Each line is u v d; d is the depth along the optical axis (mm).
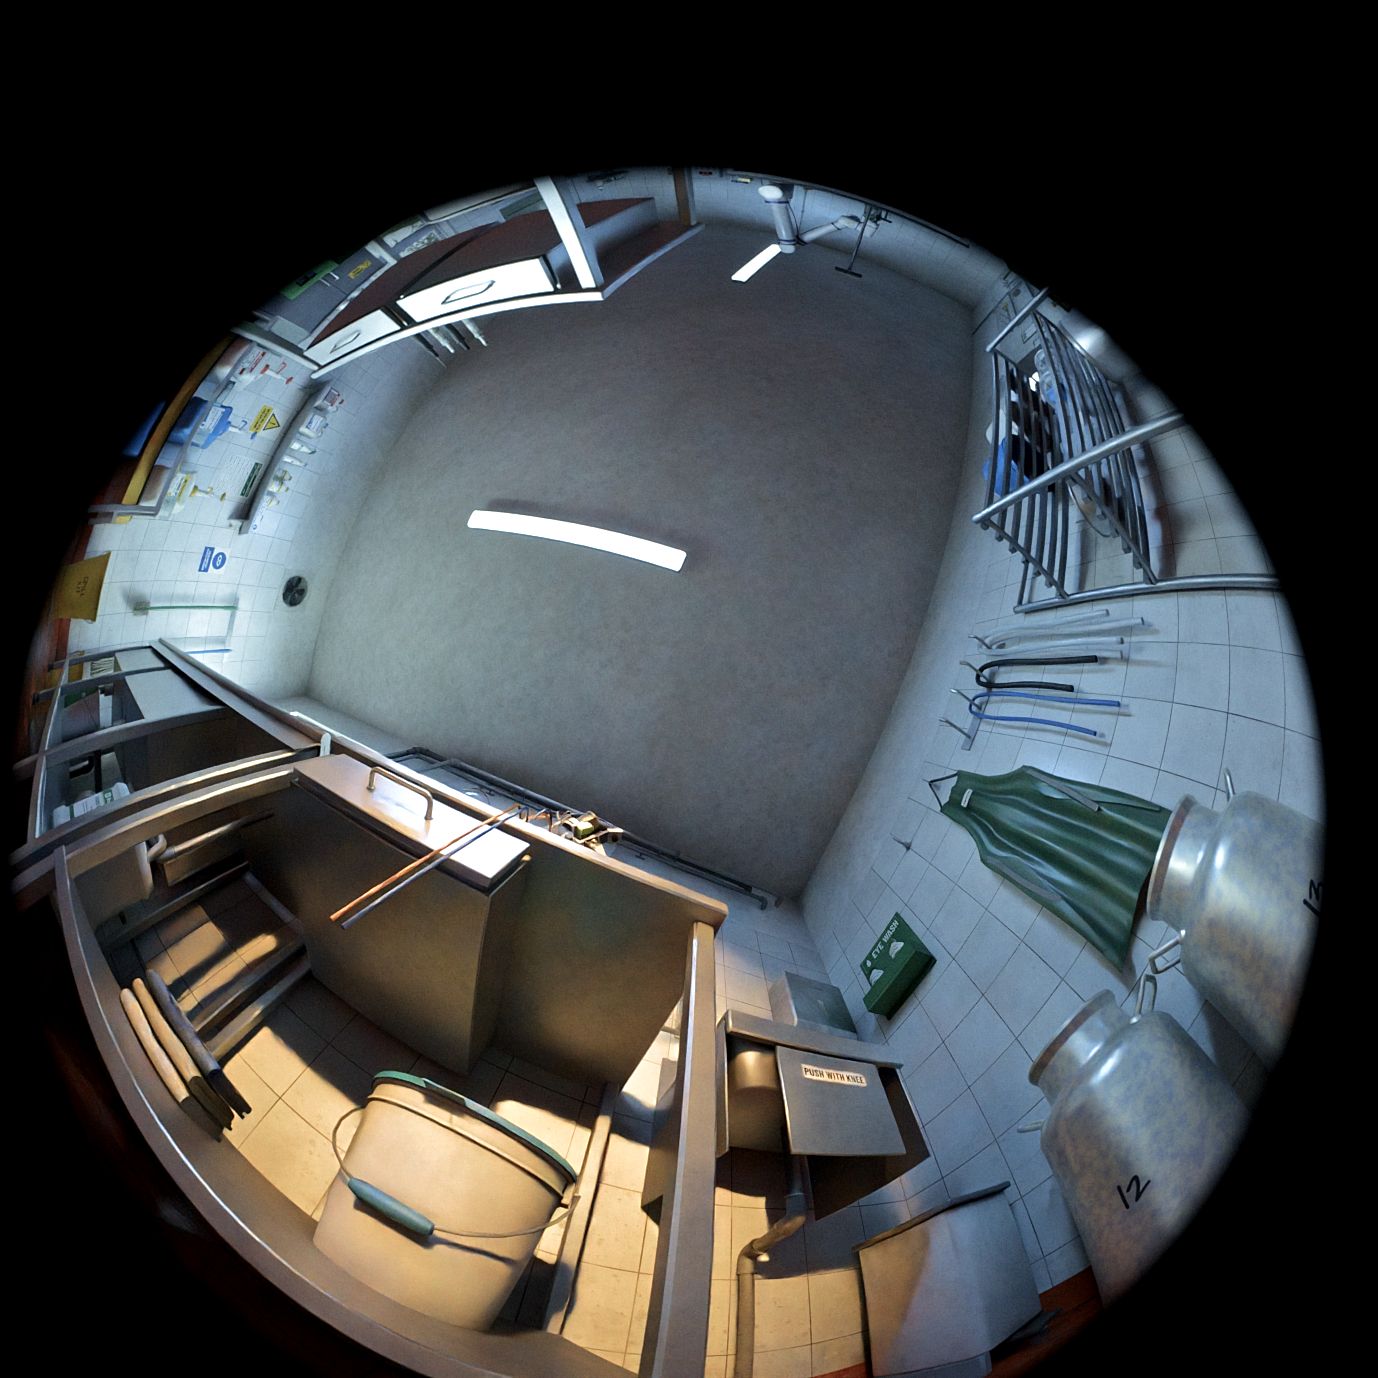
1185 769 283
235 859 754
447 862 467
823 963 1821
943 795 1361
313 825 478
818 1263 420
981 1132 539
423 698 2311
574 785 2400
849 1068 611
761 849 2410
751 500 1760
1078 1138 180
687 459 1696
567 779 2393
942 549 1674
